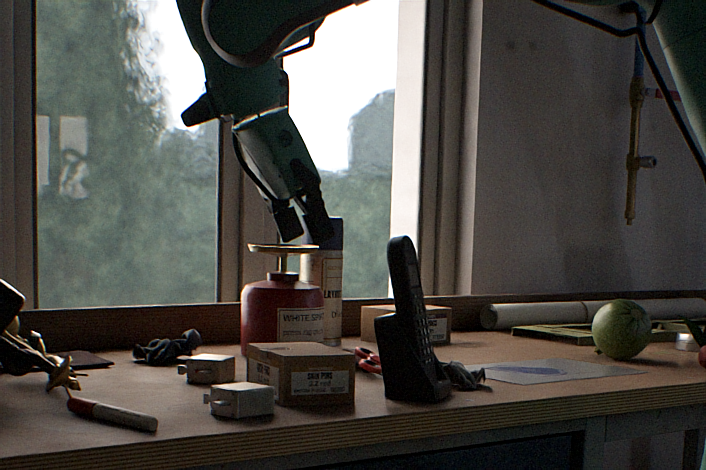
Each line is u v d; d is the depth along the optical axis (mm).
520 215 2498
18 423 1251
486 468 1536
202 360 1550
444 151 2398
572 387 1647
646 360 1971
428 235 2423
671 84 2736
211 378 1552
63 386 1410
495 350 2017
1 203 1796
